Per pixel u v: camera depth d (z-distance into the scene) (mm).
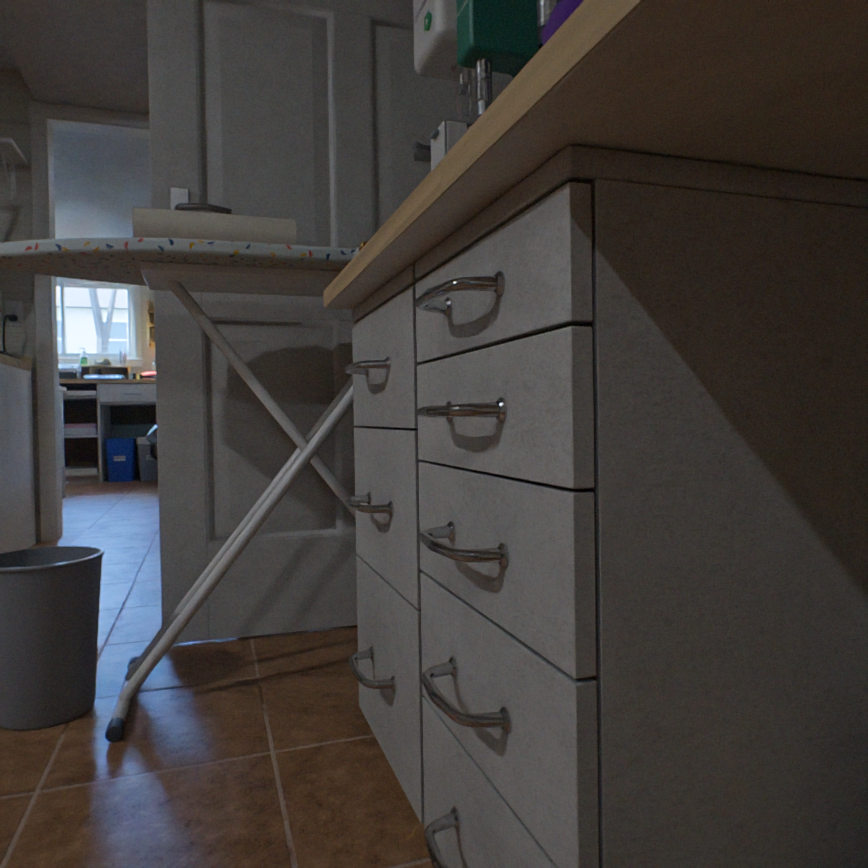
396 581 902
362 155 1704
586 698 464
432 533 669
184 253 1163
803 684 523
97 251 1145
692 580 489
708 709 495
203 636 1609
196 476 1600
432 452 745
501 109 445
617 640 470
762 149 474
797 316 517
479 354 610
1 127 2973
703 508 491
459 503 668
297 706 1256
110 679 1402
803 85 381
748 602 505
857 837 543
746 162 498
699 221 487
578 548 461
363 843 849
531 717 525
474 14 602
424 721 795
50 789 988
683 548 486
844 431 534
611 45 337
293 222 1355
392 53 1726
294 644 1600
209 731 1161
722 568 497
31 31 2470
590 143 458
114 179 3998
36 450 3030
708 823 496
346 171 1693
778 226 510
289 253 1210
